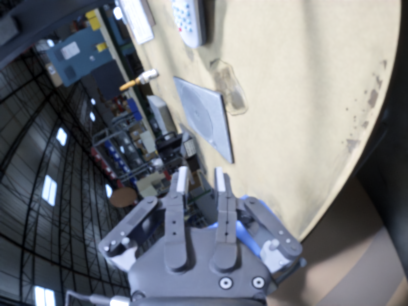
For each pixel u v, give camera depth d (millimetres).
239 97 203
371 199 636
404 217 431
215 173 165
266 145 203
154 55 434
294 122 141
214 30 167
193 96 327
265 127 187
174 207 132
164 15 245
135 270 92
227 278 85
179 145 567
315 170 141
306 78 105
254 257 94
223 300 57
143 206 134
